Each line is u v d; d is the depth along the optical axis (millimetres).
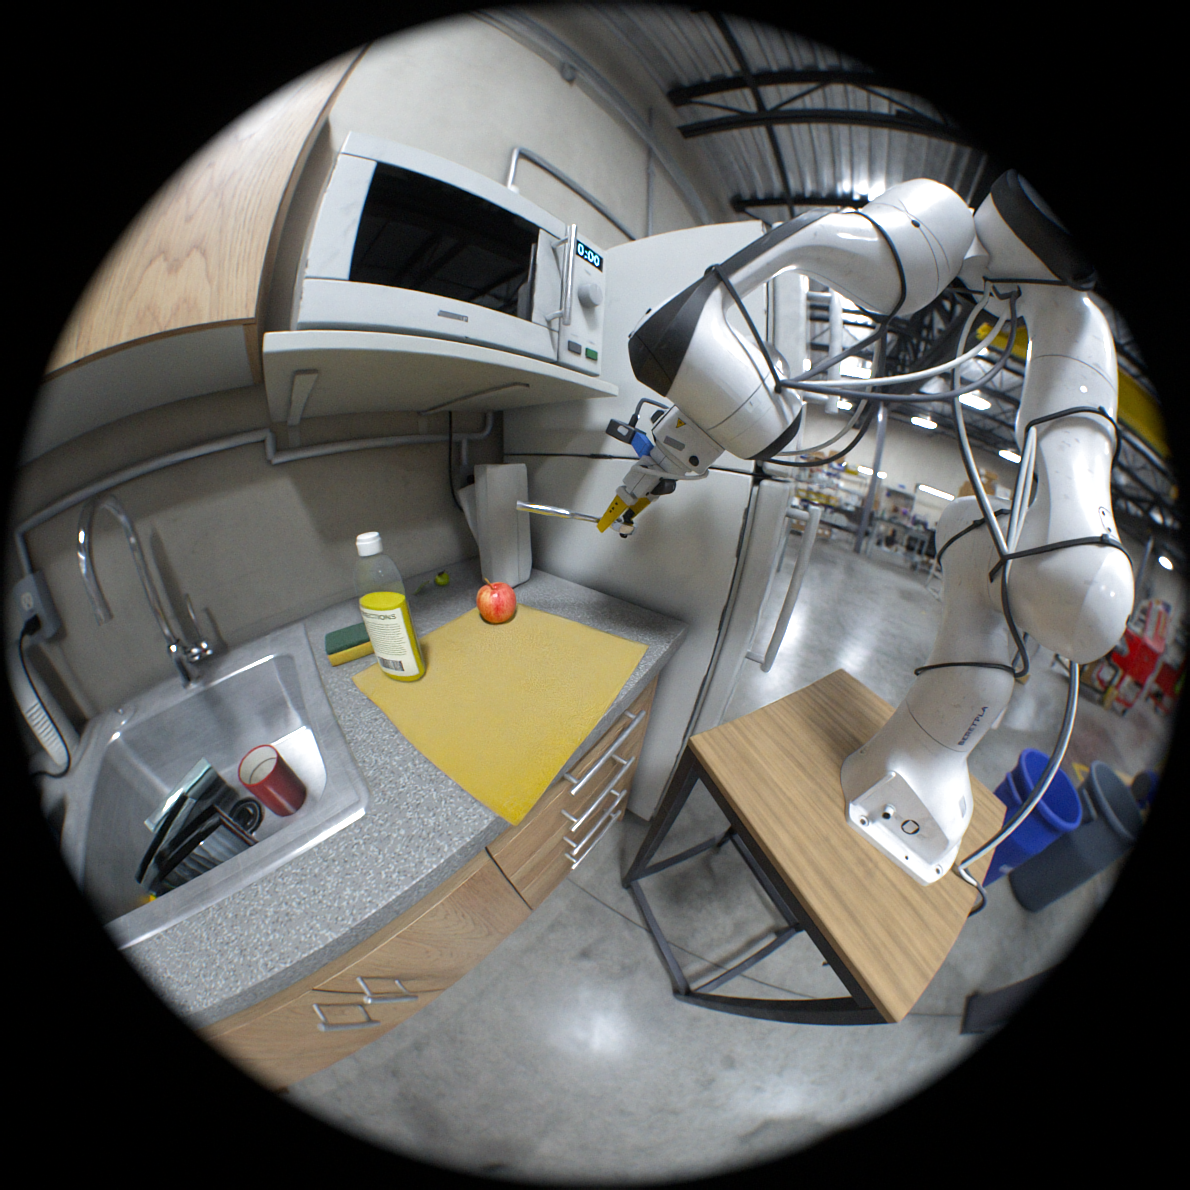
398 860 176
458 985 390
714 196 1157
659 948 495
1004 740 864
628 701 422
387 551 642
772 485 431
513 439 730
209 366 146
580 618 577
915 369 2257
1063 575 60
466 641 484
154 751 149
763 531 464
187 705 225
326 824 178
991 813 151
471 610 576
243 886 86
